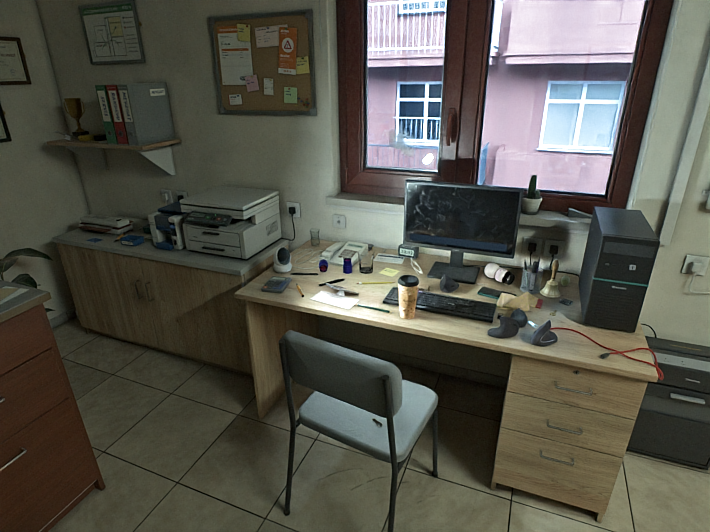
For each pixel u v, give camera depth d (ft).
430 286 6.490
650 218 6.148
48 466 5.351
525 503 5.908
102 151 9.751
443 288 6.218
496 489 6.118
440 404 7.705
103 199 10.339
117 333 9.404
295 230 8.556
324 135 7.578
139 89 7.861
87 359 9.103
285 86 7.476
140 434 7.177
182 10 7.719
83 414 7.618
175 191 9.373
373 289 6.436
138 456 6.761
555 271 6.037
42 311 5.058
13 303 4.763
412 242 6.947
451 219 6.562
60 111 9.713
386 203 7.474
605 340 5.127
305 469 6.495
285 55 7.247
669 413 6.887
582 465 5.328
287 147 7.942
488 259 7.284
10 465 4.917
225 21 7.450
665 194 5.970
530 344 5.086
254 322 6.825
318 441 6.986
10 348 4.751
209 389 8.180
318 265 7.208
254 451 6.820
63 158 9.931
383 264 7.252
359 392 4.481
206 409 7.693
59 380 5.337
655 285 6.446
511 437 5.573
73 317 10.702
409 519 5.735
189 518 5.798
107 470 6.524
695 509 5.752
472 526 5.627
